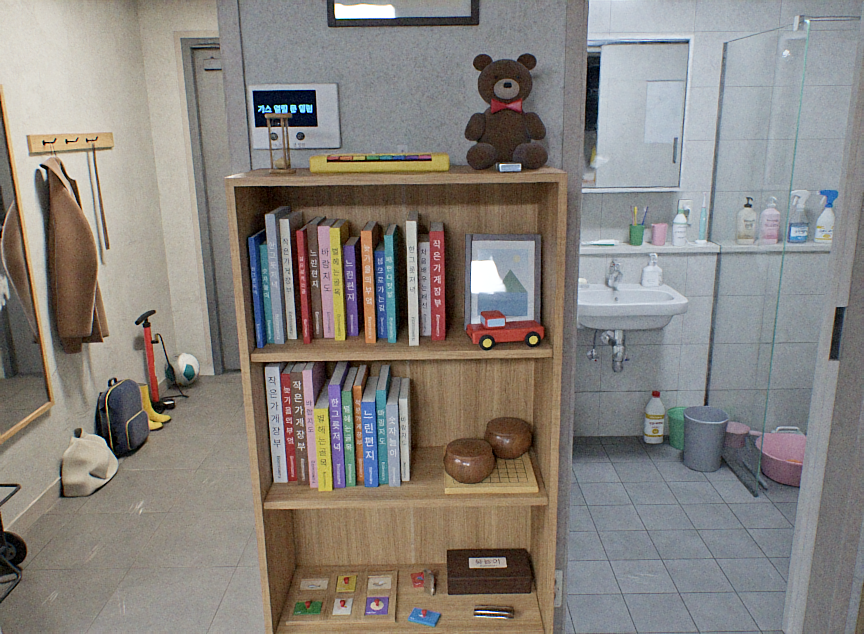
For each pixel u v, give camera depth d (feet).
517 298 5.598
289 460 5.722
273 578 5.758
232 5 5.426
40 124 10.279
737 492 10.473
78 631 7.770
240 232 4.934
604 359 12.021
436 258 5.241
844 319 6.660
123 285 12.925
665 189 11.283
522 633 5.779
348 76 5.606
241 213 4.966
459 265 5.942
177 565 8.910
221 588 8.457
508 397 6.253
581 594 8.266
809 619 7.322
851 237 6.428
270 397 5.556
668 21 11.101
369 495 5.533
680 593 8.262
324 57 5.568
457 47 5.558
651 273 11.343
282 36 5.525
